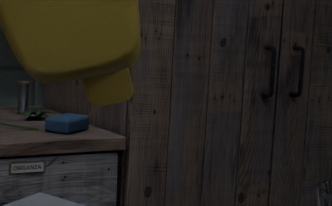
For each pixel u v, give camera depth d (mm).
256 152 2223
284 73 2234
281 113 2248
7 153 1856
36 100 2423
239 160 2198
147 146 2047
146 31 1999
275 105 2241
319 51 2286
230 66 2140
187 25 2056
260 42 2178
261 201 2256
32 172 1898
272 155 2255
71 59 261
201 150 2130
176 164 2098
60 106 2322
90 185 1981
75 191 1963
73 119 2003
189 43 2066
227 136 2166
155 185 2074
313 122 2311
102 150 1978
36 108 2355
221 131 2154
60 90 2319
